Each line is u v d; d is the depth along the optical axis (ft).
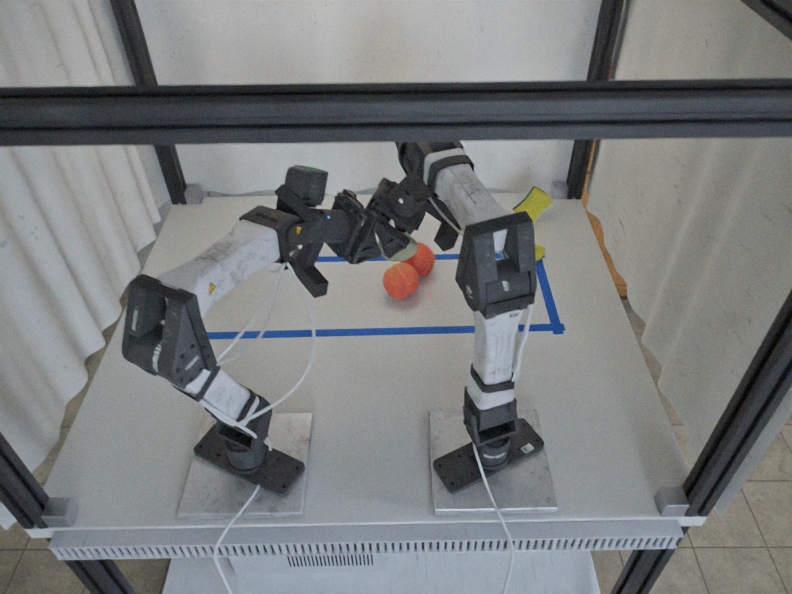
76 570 3.818
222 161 5.599
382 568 5.331
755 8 2.686
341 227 3.443
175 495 3.549
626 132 1.857
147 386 4.136
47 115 1.790
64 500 3.399
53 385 3.879
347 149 5.537
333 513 3.464
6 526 3.396
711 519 6.538
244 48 4.974
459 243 5.261
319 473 3.650
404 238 3.706
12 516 3.405
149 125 1.848
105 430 3.879
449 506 3.432
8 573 6.151
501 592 5.245
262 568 5.292
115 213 4.624
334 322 4.571
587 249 5.194
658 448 3.766
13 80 3.430
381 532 3.392
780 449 7.165
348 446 3.785
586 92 1.816
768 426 2.962
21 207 3.537
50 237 3.768
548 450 3.759
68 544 3.349
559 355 4.324
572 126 1.842
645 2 4.321
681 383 3.864
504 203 5.697
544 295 4.776
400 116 1.815
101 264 4.392
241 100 1.786
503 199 5.745
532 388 4.110
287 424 3.839
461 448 3.668
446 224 3.588
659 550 3.771
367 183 5.843
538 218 5.522
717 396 3.406
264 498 3.472
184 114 1.795
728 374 3.294
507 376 3.217
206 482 3.547
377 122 1.854
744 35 3.169
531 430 3.760
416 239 5.304
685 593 5.984
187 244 5.266
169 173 5.511
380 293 4.803
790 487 6.808
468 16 4.790
